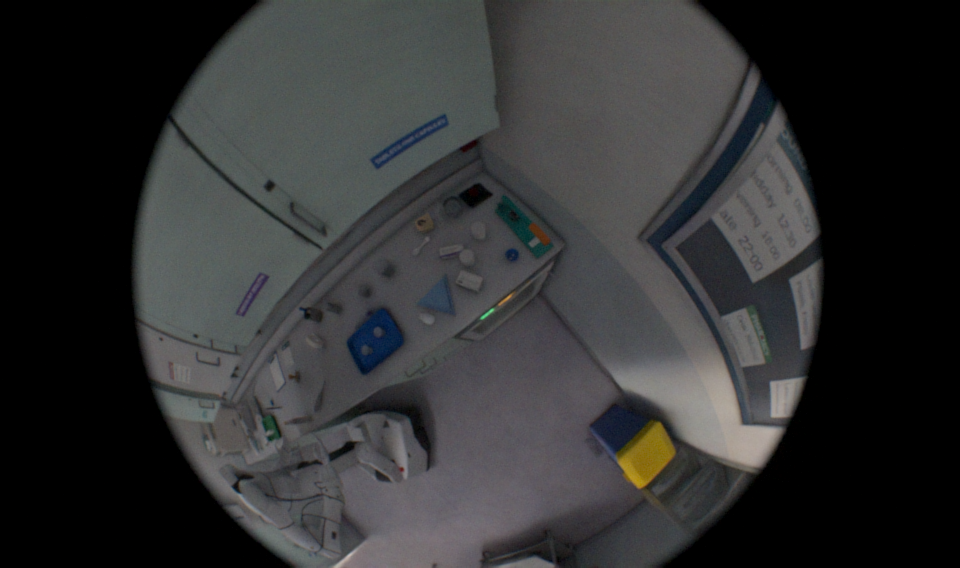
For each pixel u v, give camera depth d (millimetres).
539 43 283
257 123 149
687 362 469
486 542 862
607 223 565
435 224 984
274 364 856
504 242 900
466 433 1387
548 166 633
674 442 666
